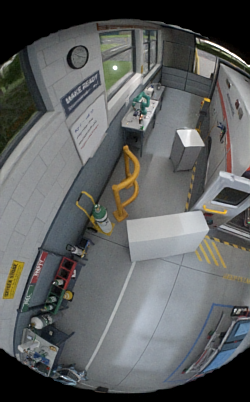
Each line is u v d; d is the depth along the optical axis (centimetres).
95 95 175.3
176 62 595.1
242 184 154.5
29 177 129.0
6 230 116.5
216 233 324.3
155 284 266.3
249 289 240.0
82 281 272.8
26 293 151.9
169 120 423.0
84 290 266.3
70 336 207.9
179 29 192.7
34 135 114.5
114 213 316.3
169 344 215.8
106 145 271.8
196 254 282.2
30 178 130.7
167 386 142.8
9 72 406.1
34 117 119.0
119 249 293.9
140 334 229.6
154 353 209.3
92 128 202.5
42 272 192.7
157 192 334.7
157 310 247.1
